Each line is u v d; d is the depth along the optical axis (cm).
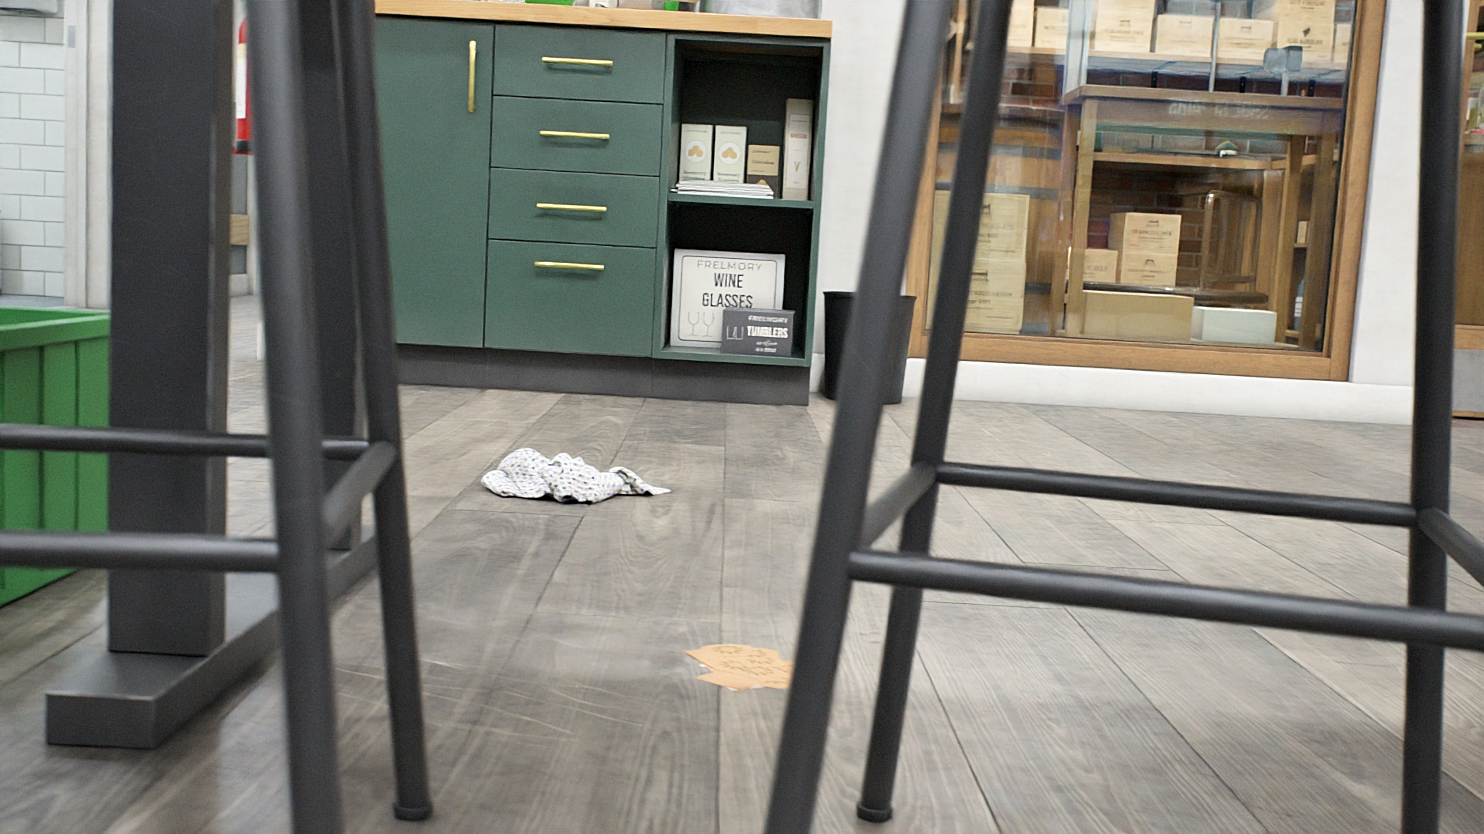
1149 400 389.1
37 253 606.5
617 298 345.9
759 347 348.5
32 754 103.4
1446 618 59.3
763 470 250.3
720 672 131.7
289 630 60.7
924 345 393.0
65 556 59.7
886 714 98.0
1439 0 81.7
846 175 385.3
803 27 335.7
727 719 119.2
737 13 340.6
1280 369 392.2
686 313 365.5
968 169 90.0
